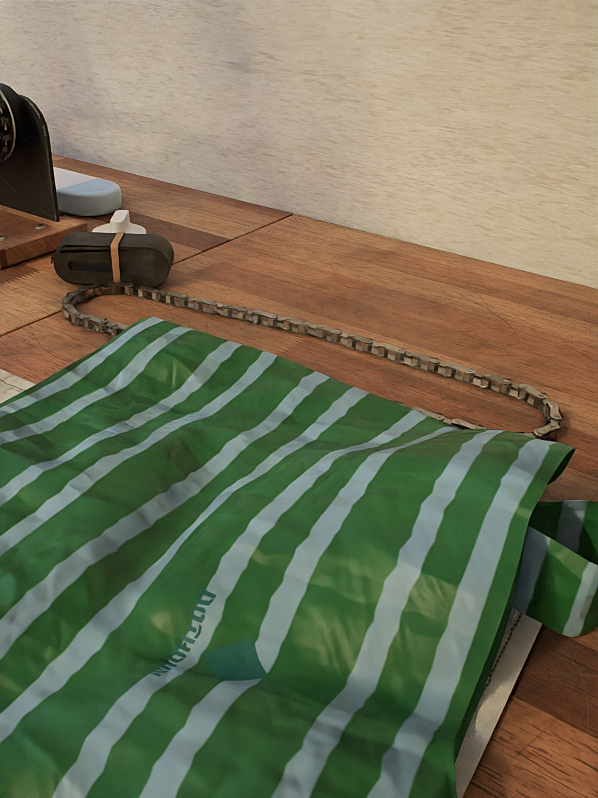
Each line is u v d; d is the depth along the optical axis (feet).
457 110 2.288
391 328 1.905
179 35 2.734
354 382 1.661
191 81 2.788
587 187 2.169
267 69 2.594
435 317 1.973
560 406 1.612
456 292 2.123
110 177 2.967
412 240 2.551
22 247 2.151
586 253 2.245
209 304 1.917
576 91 2.084
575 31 2.026
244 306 1.980
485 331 1.914
